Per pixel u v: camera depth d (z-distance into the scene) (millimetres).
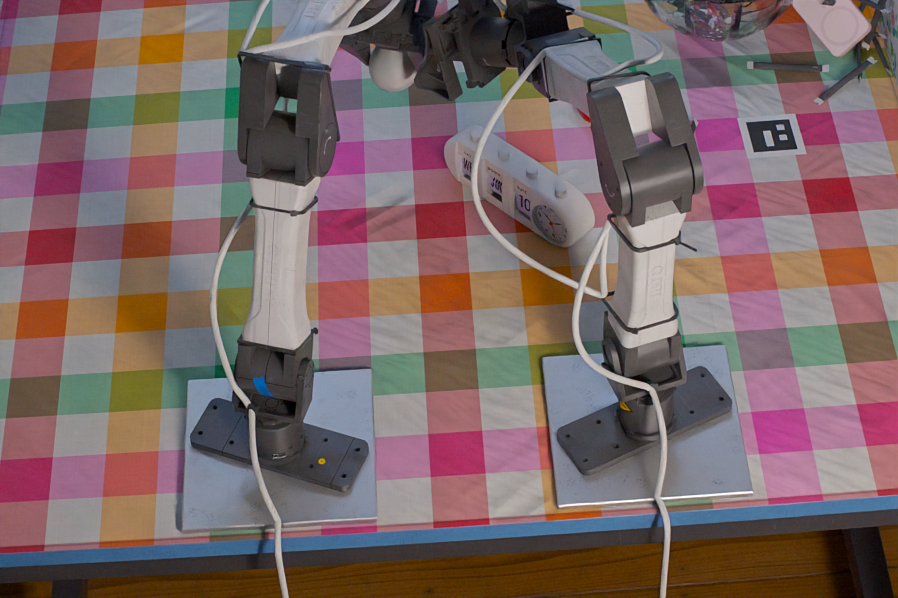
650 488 2204
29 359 2387
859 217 2488
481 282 2441
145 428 2307
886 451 2235
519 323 2392
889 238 2461
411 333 2389
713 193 2528
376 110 2662
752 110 2631
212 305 2178
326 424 2287
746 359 2338
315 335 2394
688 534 2243
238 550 2206
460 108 2657
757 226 2485
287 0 2830
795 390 2302
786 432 2261
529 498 2215
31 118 2684
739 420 2265
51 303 2448
